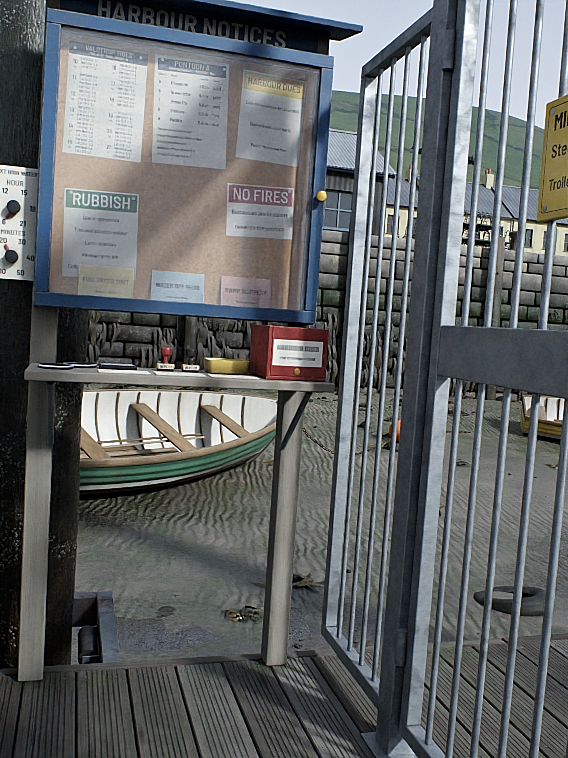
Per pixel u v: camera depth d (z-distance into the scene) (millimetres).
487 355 1511
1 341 2200
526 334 1383
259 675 2221
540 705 1315
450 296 1712
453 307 1716
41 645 2087
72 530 2429
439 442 1738
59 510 2343
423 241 1768
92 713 1945
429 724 1703
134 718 1940
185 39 1974
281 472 2238
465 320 1635
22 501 2251
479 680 1505
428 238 1744
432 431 1730
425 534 1749
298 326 2212
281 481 2241
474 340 1563
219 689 2121
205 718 1961
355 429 2246
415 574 1774
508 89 1508
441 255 1719
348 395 2319
